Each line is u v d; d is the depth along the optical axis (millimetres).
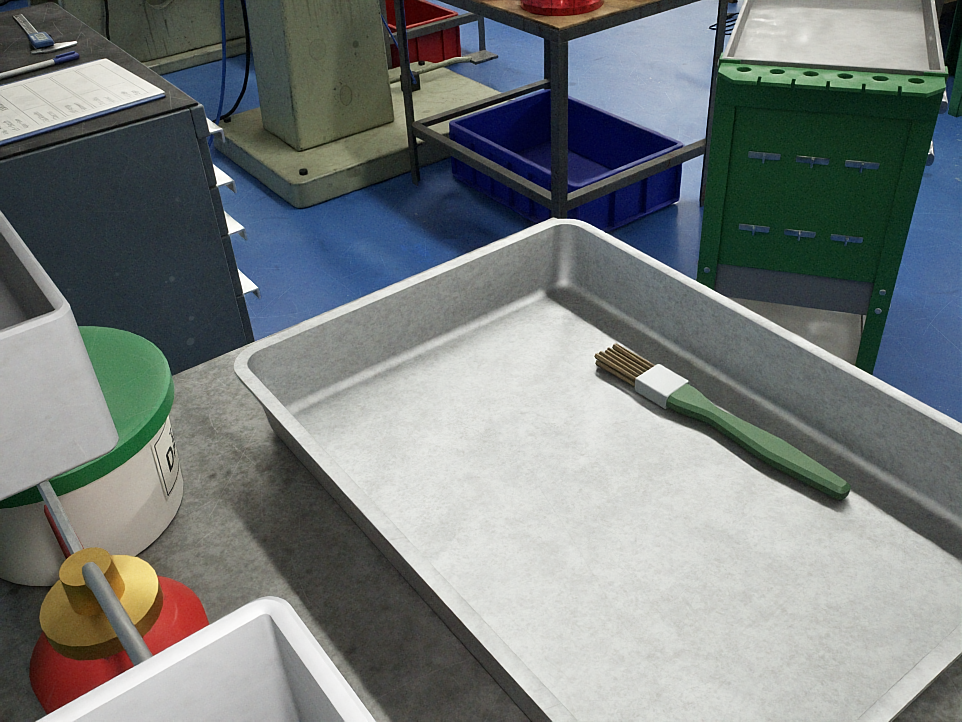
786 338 641
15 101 1321
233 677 131
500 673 482
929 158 1578
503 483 621
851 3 1931
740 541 571
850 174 1590
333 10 2838
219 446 668
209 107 3593
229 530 602
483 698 496
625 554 567
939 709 479
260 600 129
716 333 691
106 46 1518
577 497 607
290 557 581
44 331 191
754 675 496
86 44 1531
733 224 1712
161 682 123
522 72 3746
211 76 3873
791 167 1616
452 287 743
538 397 692
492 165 2600
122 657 414
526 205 2739
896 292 2359
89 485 535
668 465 627
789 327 2131
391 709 493
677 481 615
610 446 645
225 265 1436
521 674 437
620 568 558
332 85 2952
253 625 129
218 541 595
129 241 1325
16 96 1338
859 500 594
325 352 693
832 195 1621
